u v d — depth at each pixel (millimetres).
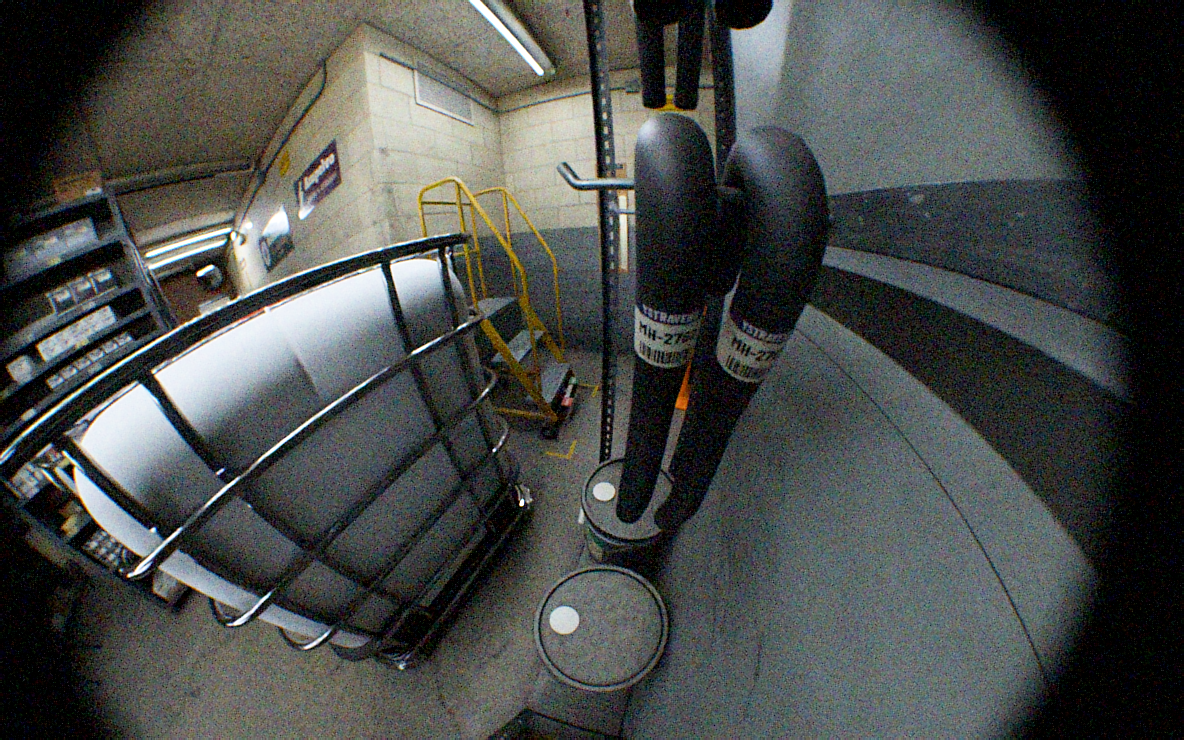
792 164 66
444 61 784
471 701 500
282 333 281
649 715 285
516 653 662
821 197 65
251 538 225
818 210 68
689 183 87
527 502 1133
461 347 625
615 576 543
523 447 1585
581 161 1617
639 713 334
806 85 88
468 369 660
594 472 821
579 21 585
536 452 1543
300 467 320
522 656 653
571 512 1190
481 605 819
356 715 364
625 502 305
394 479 490
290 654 459
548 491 1304
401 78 660
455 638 695
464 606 810
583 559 898
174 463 125
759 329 123
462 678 567
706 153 83
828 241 111
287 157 823
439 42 610
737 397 176
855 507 105
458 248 1594
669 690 274
